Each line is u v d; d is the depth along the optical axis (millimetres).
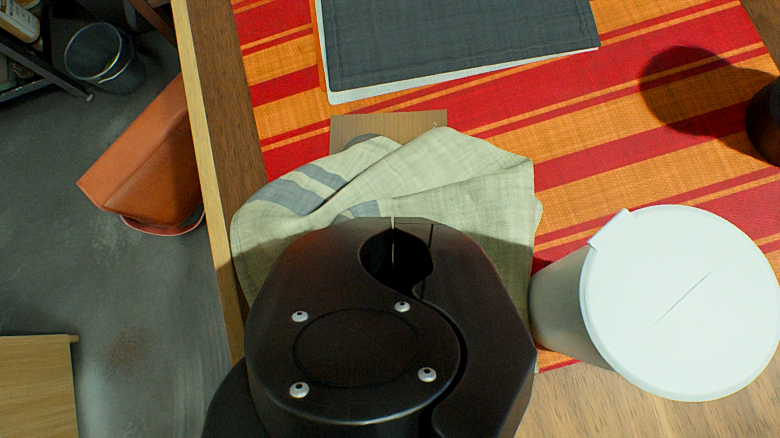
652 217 130
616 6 293
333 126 297
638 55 284
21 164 1462
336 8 316
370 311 106
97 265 1343
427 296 112
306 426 78
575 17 291
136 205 1132
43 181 1435
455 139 267
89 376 1267
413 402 80
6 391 1020
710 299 123
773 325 119
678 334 122
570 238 263
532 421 245
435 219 258
